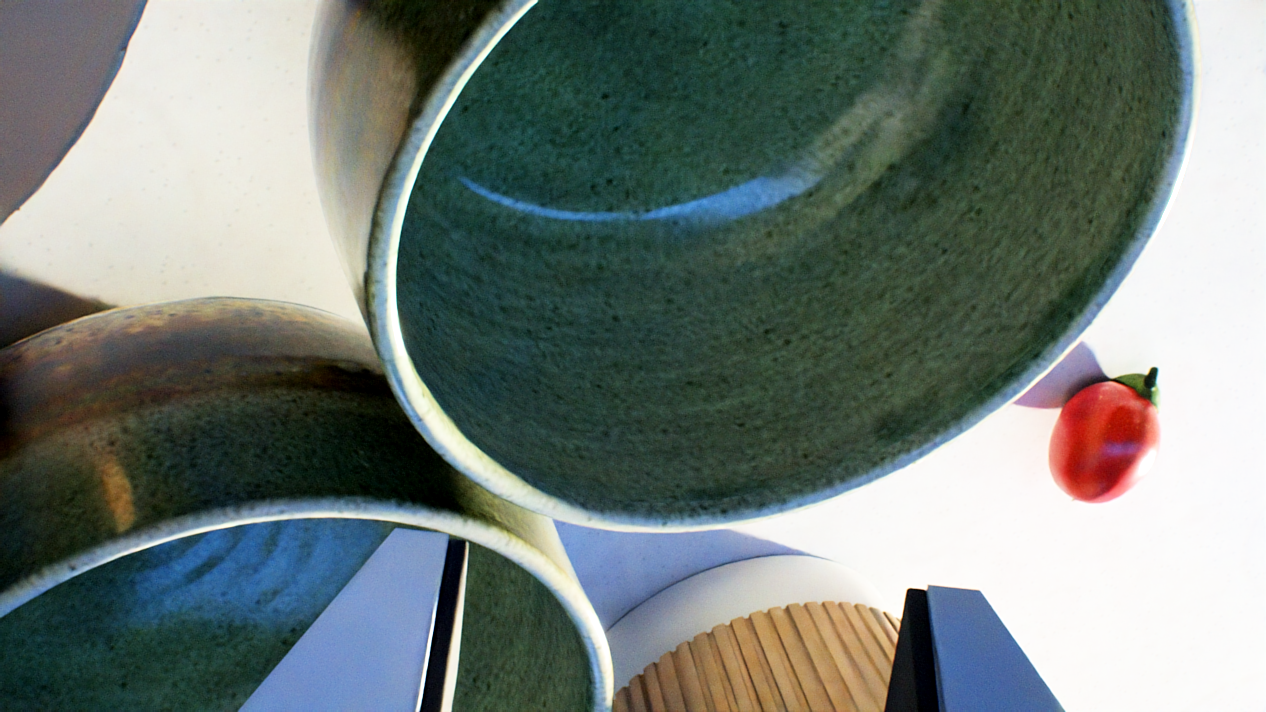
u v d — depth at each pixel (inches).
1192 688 24.52
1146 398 20.93
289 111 16.96
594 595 20.94
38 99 13.91
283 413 15.69
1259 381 21.94
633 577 20.95
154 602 18.70
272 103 16.88
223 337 16.13
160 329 16.16
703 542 20.96
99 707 18.93
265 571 18.80
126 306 16.65
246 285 17.77
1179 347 21.32
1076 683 23.86
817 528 21.30
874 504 21.34
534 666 18.11
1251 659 24.53
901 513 21.52
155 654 18.92
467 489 15.97
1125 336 21.02
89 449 15.40
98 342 16.08
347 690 9.50
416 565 10.37
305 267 17.83
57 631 18.50
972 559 22.21
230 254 17.55
